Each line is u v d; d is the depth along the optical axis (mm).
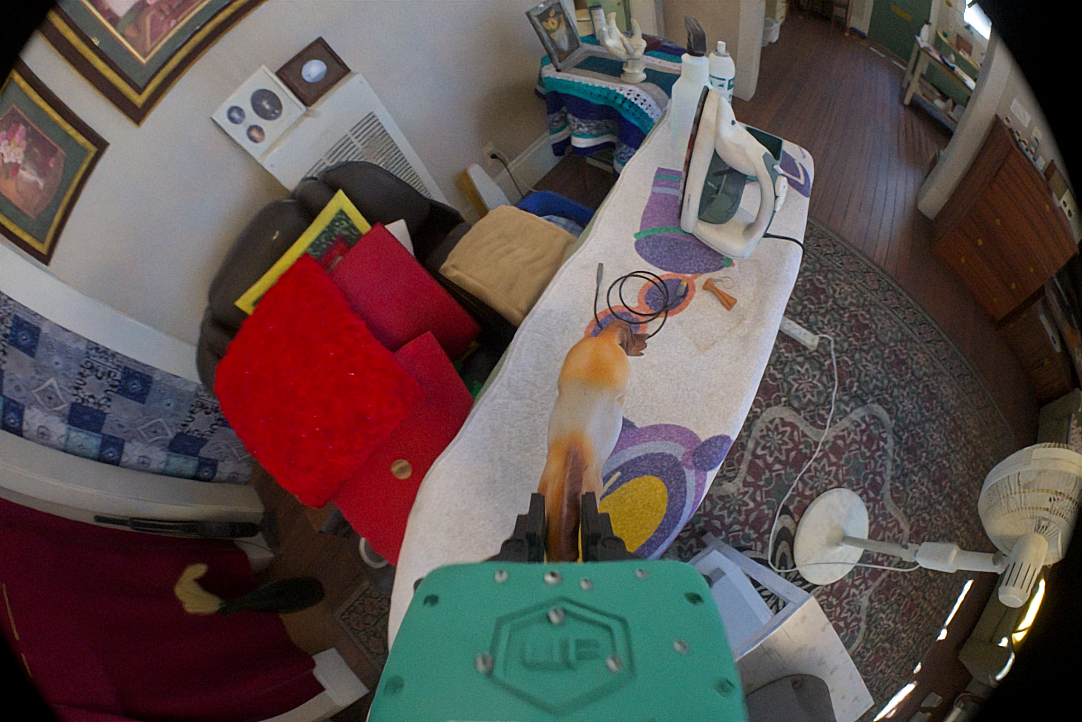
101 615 405
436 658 72
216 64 512
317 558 1542
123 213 541
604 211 642
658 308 557
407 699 58
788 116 1586
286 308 575
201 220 786
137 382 950
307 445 568
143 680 362
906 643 541
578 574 105
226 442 1529
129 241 602
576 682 63
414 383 600
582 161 1572
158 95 419
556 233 815
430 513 553
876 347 1092
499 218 871
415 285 737
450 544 529
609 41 838
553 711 55
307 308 572
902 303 1078
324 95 800
